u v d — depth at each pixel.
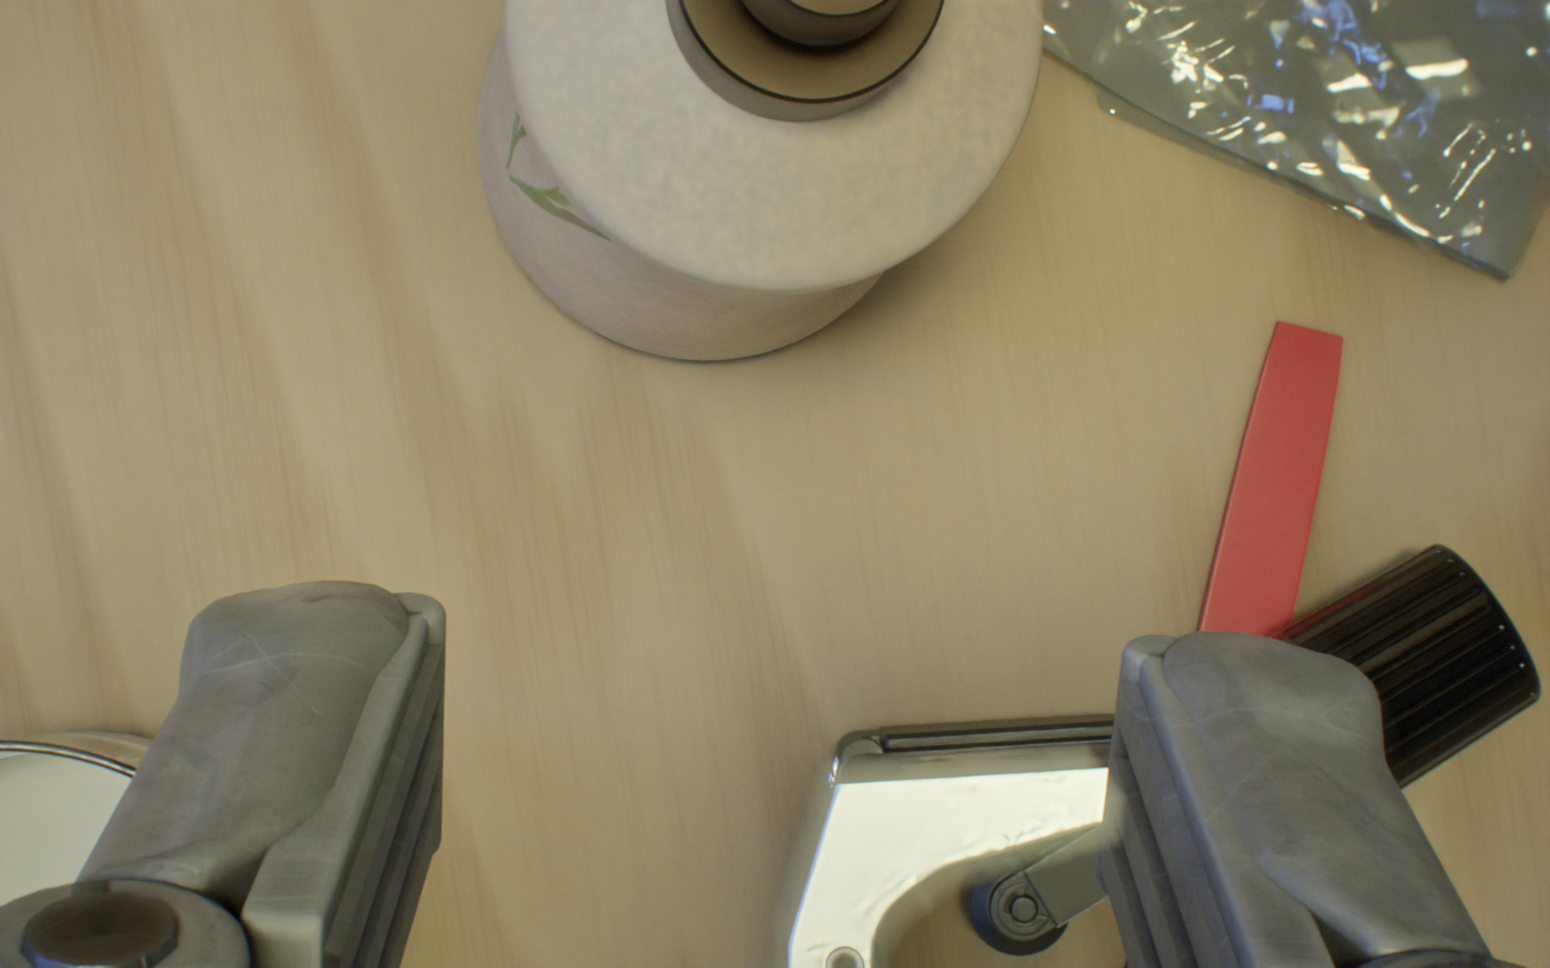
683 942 0.453
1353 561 0.465
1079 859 0.437
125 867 0.117
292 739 0.127
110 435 0.443
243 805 0.121
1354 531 0.465
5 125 0.441
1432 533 0.467
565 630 0.451
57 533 0.442
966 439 0.458
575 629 0.451
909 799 0.428
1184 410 0.462
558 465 0.451
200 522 0.445
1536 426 0.469
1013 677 0.459
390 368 0.448
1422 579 0.435
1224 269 0.463
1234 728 0.135
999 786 0.429
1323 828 0.125
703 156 0.321
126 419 0.443
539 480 0.451
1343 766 0.133
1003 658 0.459
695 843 0.453
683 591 0.453
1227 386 0.463
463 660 0.449
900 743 0.434
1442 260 0.467
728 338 0.425
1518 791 0.469
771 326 0.422
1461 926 0.120
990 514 0.459
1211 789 0.130
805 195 0.324
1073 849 0.437
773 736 0.455
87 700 0.443
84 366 0.443
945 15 0.322
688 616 0.453
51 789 0.439
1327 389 0.463
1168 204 0.462
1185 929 0.129
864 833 0.428
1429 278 0.467
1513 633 0.428
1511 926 0.468
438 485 0.449
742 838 0.454
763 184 0.323
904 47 0.301
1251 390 0.463
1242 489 0.461
